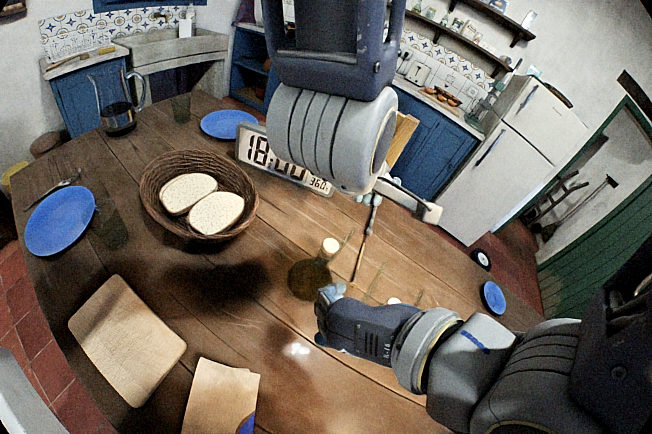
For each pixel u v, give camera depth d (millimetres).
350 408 300
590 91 946
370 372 351
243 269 412
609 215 1275
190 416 217
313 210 563
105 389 192
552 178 1529
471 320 118
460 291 535
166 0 1042
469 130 1343
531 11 869
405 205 190
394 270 518
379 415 300
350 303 183
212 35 1253
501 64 1205
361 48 76
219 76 1590
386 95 110
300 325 377
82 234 319
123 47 801
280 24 90
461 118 1395
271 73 1928
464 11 1215
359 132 109
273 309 381
